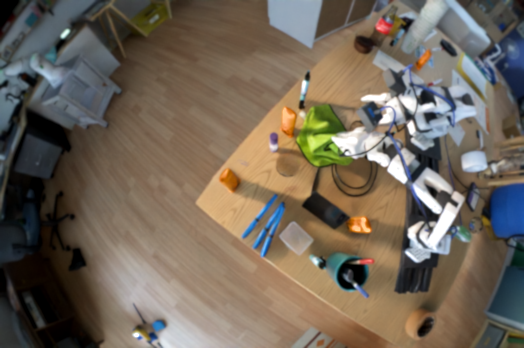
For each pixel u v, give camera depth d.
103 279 1.187
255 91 1.337
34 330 0.460
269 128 0.534
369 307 0.487
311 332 1.169
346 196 0.517
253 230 0.507
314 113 0.512
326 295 0.491
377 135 0.376
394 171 0.332
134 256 1.213
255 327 1.176
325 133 0.502
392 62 0.569
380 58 0.569
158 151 1.290
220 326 1.174
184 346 1.149
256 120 1.312
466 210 0.516
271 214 0.511
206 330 1.168
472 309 1.162
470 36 0.573
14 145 0.564
